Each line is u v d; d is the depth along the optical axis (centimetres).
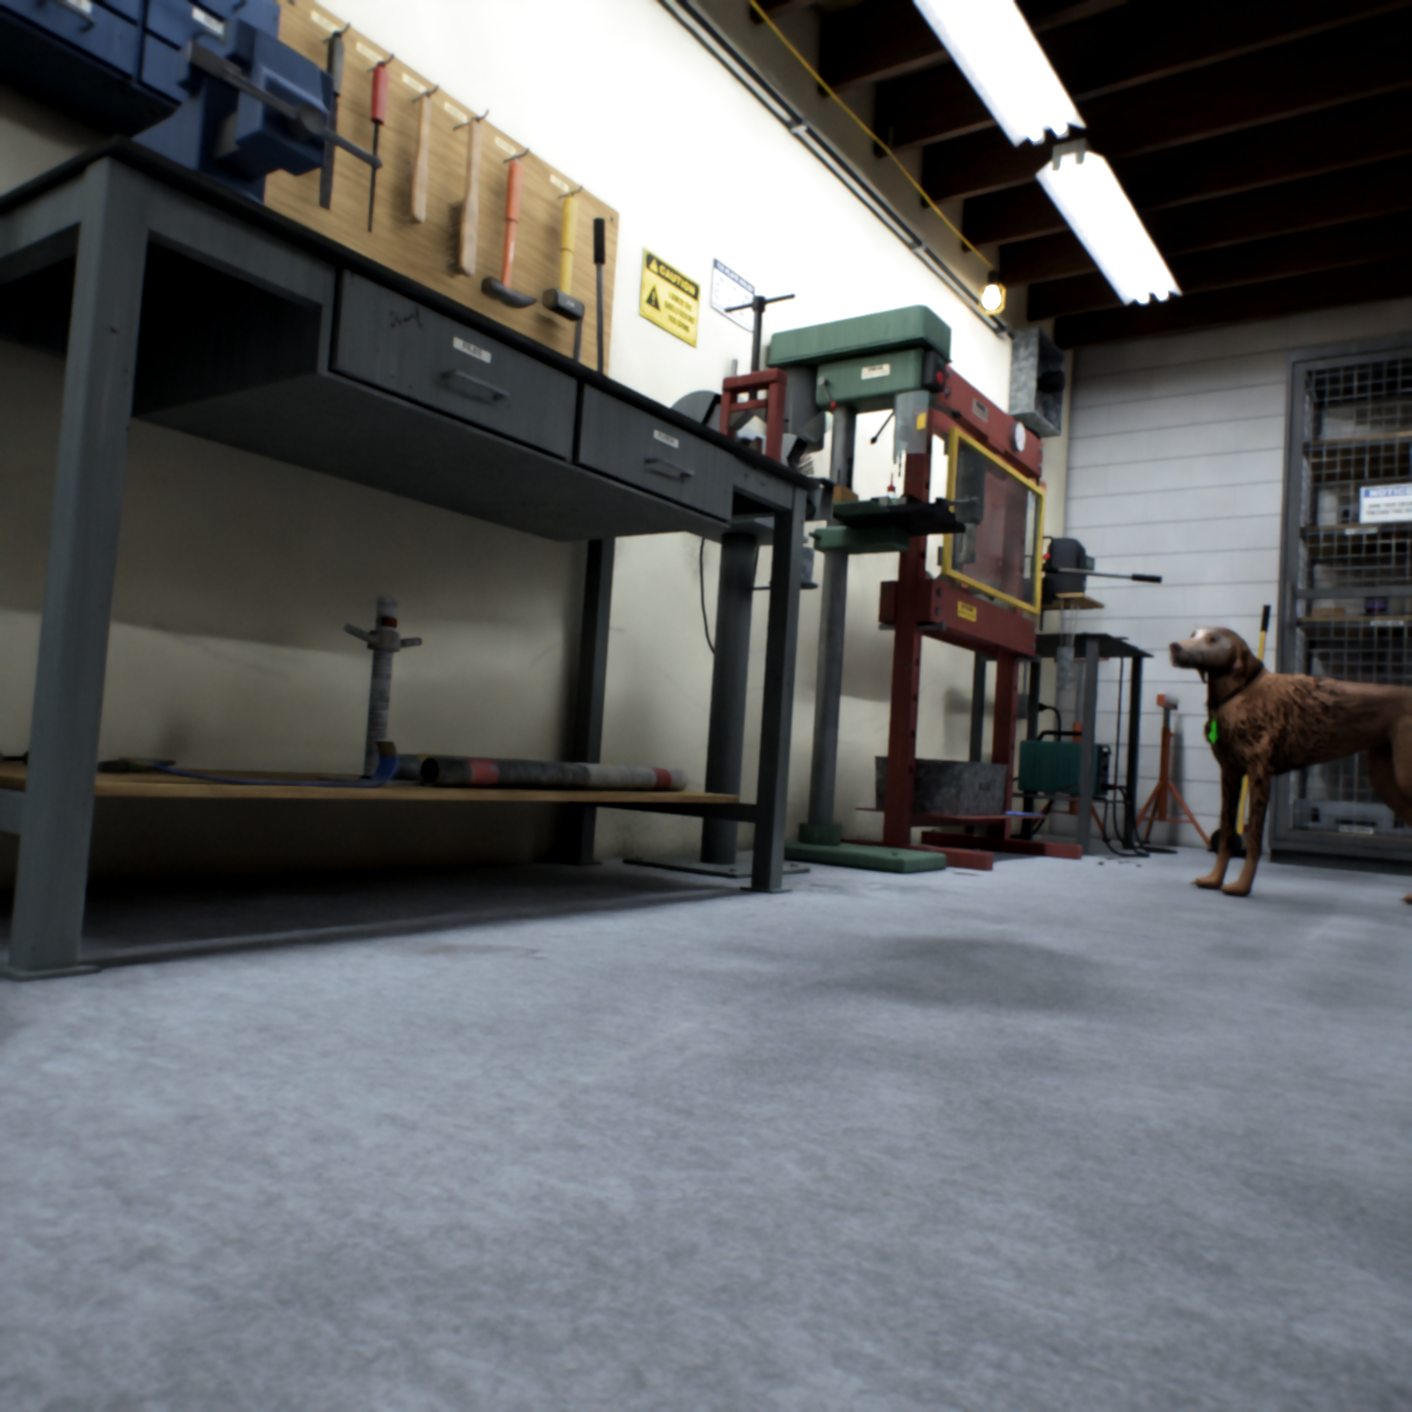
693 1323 52.5
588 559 266.7
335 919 160.6
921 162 424.0
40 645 116.7
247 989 113.8
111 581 118.3
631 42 281.0
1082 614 569.5
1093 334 546.3
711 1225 63.6
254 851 200.0
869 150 388.7
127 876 181.3
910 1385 48.4
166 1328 49.0
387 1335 49.6
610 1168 71.3
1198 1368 51.4
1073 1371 50.4
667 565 298.8
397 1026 103.1
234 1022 100.7
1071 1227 66.8
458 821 239.8
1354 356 443.9
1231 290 510.9
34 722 116.1
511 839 253.1
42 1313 49.6
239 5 173.2
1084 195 399.8
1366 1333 55.9
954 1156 77.9
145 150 117.1
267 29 178.7
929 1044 109.7
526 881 221.3
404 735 227.2
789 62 343.6
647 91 286.8
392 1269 55.8
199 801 191.2
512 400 165.0
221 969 122.4
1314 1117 93.3
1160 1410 47.7
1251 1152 83.0
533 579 256.9
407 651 227.3
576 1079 90.2
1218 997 145.2
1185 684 538.2
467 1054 95.3
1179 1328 55.1
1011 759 408.8
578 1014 112.5
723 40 305.5
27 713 168.2
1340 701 289.3
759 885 231.7
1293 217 423.2
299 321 142.0
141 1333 48.5
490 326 158.3
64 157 170.6
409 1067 90.4
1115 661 558.1
